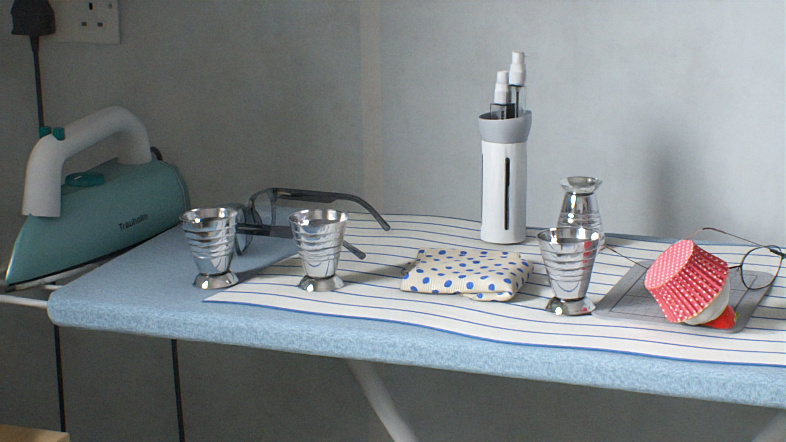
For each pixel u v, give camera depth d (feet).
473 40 5.696
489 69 5.703
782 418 4.697
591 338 4.241
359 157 5.972
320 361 6.257
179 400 6.054
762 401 3.987
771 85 5.368
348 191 6.024
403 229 5.352
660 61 5.478
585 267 4.397
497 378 6.005
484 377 6.023
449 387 6.086
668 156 5.554
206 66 6.101
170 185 5.567
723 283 4.207
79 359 6.662
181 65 6.138
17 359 6.775
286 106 6.025
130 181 5.398
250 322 4.460
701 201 5.554
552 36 5.590
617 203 5.663
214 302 4.605
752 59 5.368
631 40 5.495
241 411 6.446
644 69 5.505
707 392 4.028
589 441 5.938
